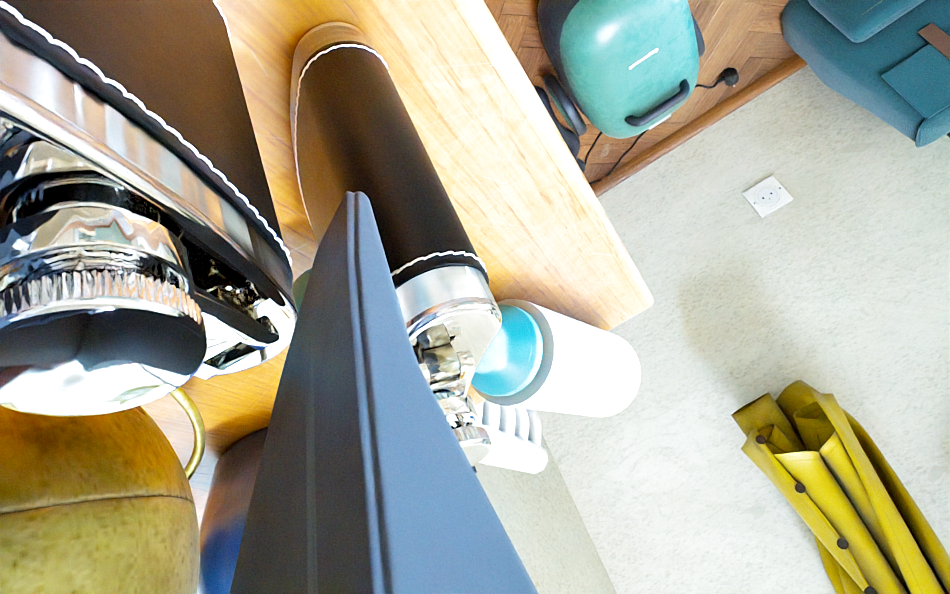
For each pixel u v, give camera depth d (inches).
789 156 58.67
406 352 2.38
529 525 43.64
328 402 2.39
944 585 38.01
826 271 53.73
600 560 54.05
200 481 13.25
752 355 54.25
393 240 4.23
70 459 5.34
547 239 10.27
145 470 6.12
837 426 42.49
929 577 37.87
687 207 61.73
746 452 47.72
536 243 10.25
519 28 46.42
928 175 52.51
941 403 46.78
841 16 49.44
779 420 48.40
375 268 2.66
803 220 56.09
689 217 61.28
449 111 7.14
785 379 52.37
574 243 10.70
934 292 49.44
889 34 48.73
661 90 44.23
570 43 40.18
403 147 4.74
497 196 8.81
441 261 4.09
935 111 45.77
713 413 54.13
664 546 52.34
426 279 4.05
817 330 52.49
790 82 61.11
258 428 12.15
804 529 48.13
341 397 2.27
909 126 48.36
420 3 5.87
